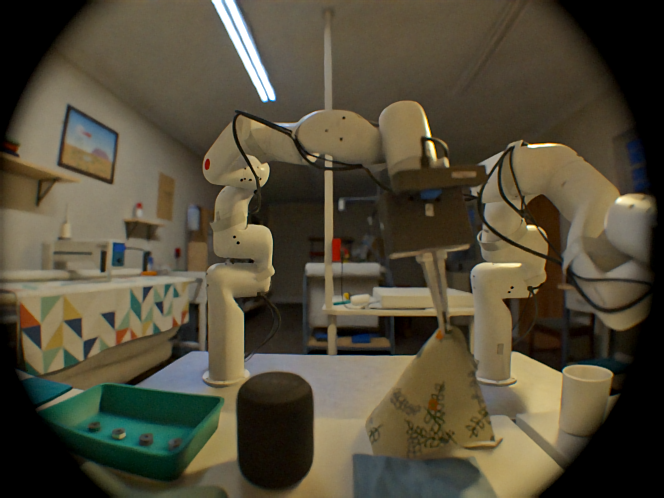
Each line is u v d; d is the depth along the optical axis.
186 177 3.680
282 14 1.724
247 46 1.932
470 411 0.365
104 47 1.861
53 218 1.816
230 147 0.599
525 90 2.447
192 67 2.220
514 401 0.596
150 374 2.178
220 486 0.300
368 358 0.944
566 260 0.372
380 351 3.373
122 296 1.475
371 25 1.818
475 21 1.713
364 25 1.820
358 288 3.283
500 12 1.604
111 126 2.353
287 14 1.726
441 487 0.304
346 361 0.916
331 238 1.575
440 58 2.121
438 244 0.407
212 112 2.976
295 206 7.679
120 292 1.460
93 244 1.513
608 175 2.215
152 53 2.007
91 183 2.165
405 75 2.363
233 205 0.737
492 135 3.462
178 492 0.274
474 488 0.298
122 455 0.309
